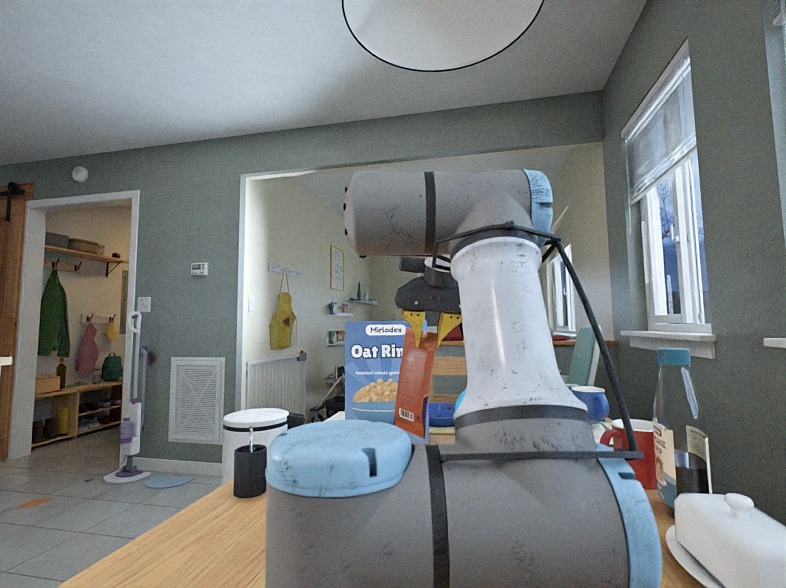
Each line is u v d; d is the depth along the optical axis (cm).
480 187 33.3
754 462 115.2
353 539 20.8
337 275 502.5
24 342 328.3
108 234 450.3
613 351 231.6
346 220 34.4
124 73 224.1
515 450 23.1
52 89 238.3
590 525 21.0
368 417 93.6
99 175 323.1
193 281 295.9
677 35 151.6
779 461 105.3
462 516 21.3
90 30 191.5
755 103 110.2
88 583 43.4
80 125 280.8
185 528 55.1
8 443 317.6
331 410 408.7
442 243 34.5
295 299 390.2
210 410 283.0
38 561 178.0
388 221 33.2
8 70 220.3
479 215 32.4
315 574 20.6
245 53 208.8
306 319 413.0
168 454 288.3
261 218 334.3
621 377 226.1
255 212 325.7
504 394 25.1
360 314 593.8
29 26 188.5
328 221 480.6
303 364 396.7
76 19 184.5
